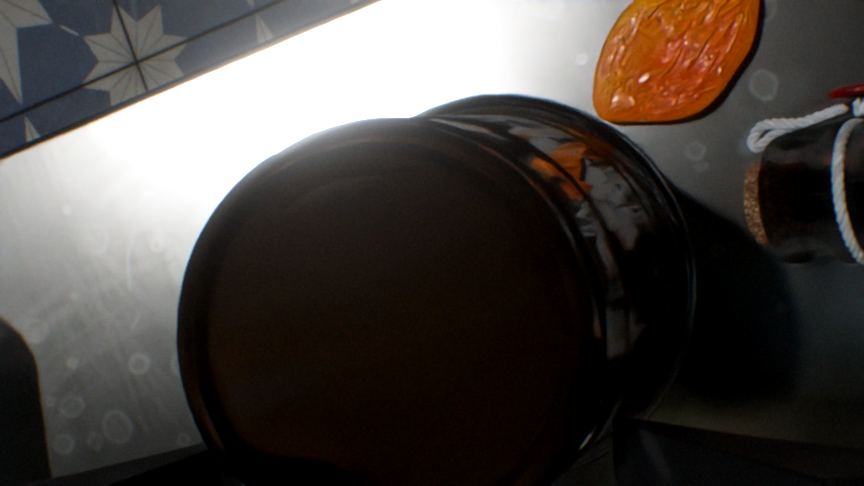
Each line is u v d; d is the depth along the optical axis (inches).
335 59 10.88
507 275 5.95
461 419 6.02
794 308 10.21
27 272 11.66
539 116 9.89
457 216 6.00
